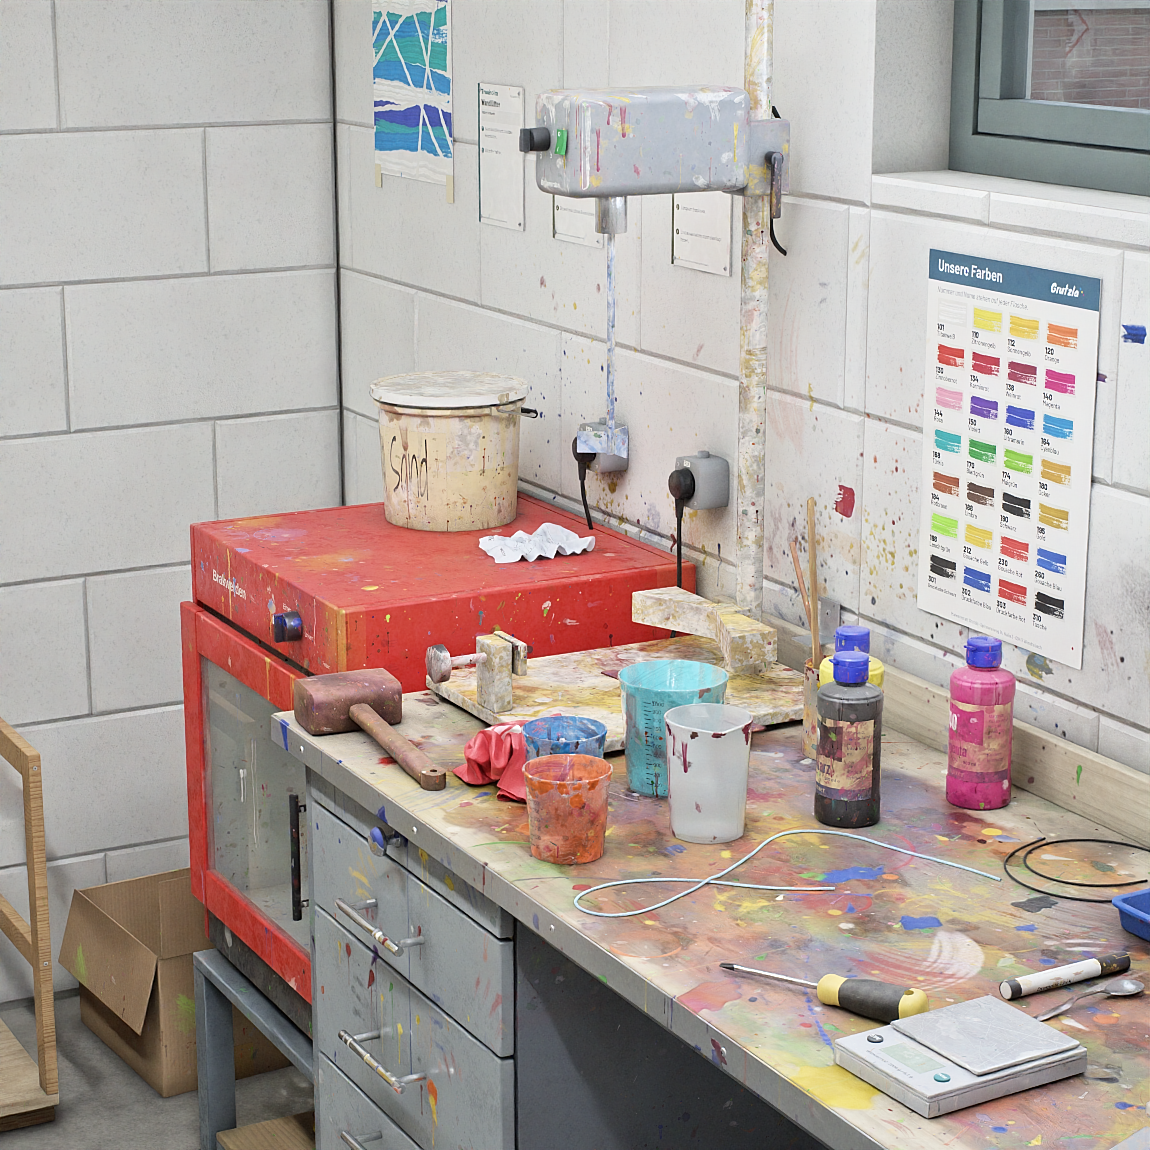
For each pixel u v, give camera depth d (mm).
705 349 3369
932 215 2898
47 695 4350
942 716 2952
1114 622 2694
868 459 3064
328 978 3117
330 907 3083
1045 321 2732
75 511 4302
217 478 4416
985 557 2875
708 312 3351
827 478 3148
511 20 3748
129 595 4382
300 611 3318
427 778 2824
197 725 3678
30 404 4224
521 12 3718
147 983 4063
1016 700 2860
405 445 3595
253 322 4380
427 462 3587
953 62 3012
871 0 2951
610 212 2955
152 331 4297
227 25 4243
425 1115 2895
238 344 4376
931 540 2964
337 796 3020
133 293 4267
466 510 3609
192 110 4247
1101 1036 2200
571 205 3643
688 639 3338
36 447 4246
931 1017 2170
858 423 3075
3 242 4144
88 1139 3968
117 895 4385
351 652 3210
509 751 2798
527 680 3154
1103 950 2386
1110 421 2665
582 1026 2733
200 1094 3869
